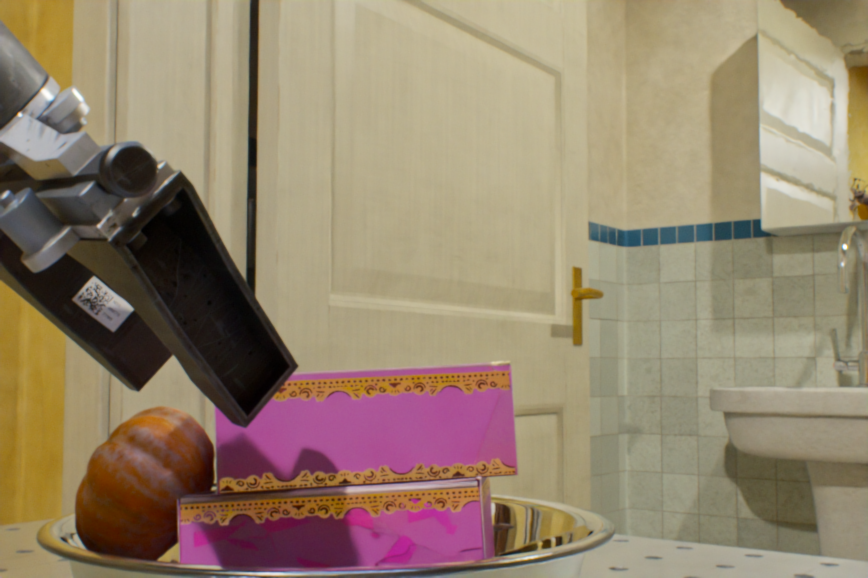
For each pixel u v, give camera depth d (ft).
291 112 4.729
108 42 4.196
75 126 0.966
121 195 0.785
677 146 9.068
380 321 5.229
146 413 1.262
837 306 8.203
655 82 9.223
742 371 8.626
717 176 8.839
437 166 5.726
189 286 0.961
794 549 8.299
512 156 6.419
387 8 5.412
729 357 8.698
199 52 4.490
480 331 6.016
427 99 5.667
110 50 4.199
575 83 7.151
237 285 0.956
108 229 0.819
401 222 5.428
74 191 0.825
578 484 6.980
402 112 5.469
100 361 1.235
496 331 6.165
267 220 4.663
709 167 8.885
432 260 5.654
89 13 4.272
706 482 8.756
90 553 1.037
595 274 8.845
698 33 9.007
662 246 9.105
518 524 1.472
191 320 0.972
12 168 1.020
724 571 2.171
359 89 5.172
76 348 4.206
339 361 4.952
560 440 6.841
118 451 1.191
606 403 8.922
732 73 8.808
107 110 4.179
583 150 7.218
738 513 8.581
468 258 5.958
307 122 4.818
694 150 8.974
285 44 4.711
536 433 6.560
